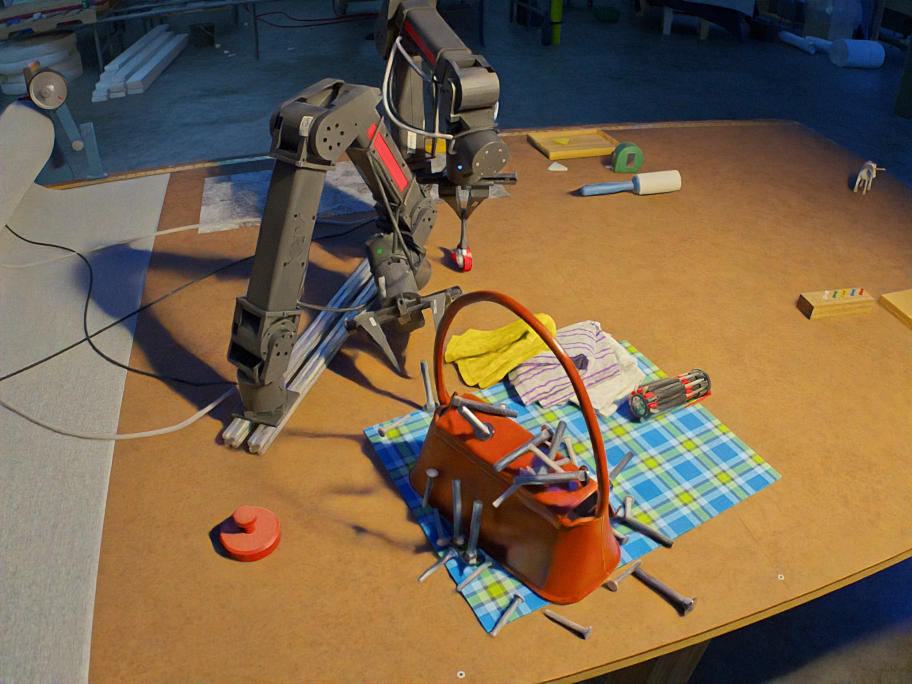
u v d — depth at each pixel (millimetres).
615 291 1201
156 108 5072
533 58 6319
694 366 1030
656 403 895
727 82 5946
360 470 850
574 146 1772
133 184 1583
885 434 903
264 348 829
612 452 876
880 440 893
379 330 931
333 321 1106
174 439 884
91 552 726
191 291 1184
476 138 952
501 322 1118
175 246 1321
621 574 719
